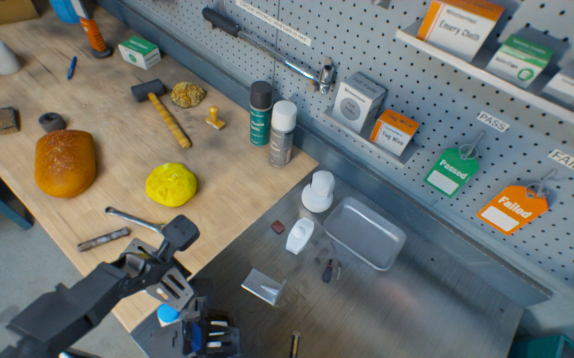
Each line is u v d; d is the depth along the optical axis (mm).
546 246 634
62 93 1044
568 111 410
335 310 729
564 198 557
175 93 1055
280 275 764
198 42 1072
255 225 836
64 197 811
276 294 682
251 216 850
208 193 878
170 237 498
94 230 779
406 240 858
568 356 679
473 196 676
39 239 1653
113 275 419
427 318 741
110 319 1468
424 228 843
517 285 748
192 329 476
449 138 634
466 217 721
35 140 920
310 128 946
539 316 787
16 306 1463
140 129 989
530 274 730
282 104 813
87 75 1109
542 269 701
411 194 830
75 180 790
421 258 831
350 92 649
